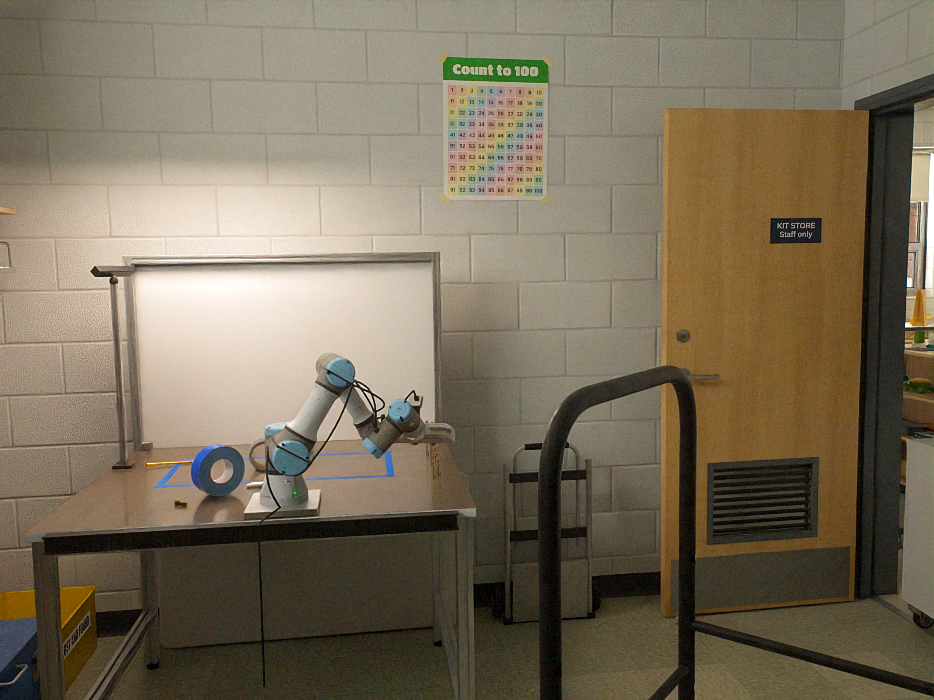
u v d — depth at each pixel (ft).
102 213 9.881
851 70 10.840
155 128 9.876
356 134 10.224
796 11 10.865
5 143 9.661
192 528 6.424
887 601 11.044
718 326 10.297
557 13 10.422
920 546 9.935
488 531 10.939
